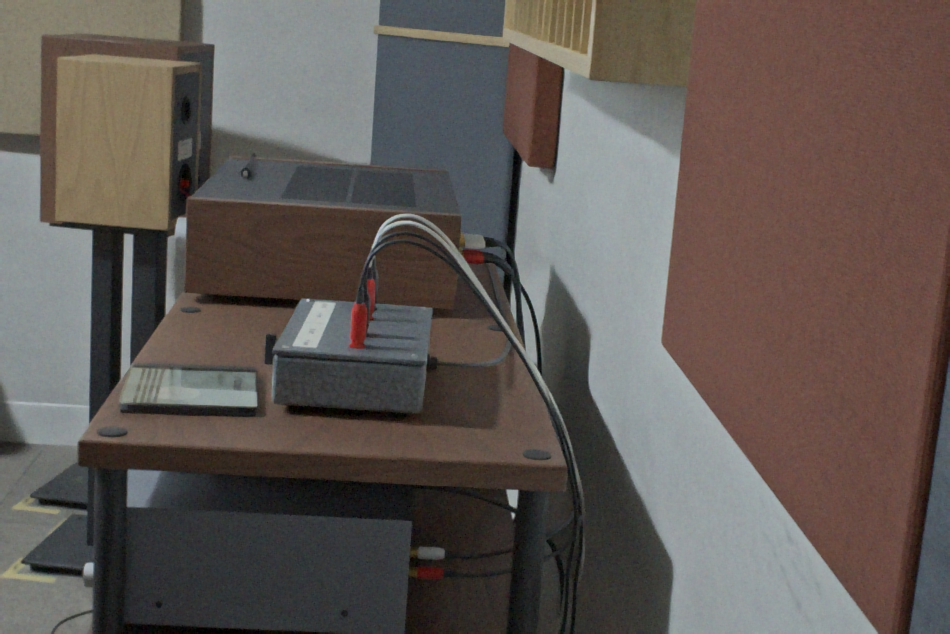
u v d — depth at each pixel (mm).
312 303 1547
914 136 629
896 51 657
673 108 1412
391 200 1882
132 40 2812
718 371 959
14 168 3189
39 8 3072
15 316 3259
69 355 3283
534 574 1301
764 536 1001
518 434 1349
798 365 779
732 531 1089
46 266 3238
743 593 1047
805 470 756
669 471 1328
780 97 848
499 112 2927
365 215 1775
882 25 678
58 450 3281
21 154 3183
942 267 589
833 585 849
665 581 1317
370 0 3147
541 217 2522
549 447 1317
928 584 583
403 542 1327
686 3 1207
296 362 1347
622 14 1207
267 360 1461
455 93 3001
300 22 3150
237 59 3161
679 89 1388
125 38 2872
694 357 1033
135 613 1330
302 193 1884
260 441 1273
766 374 842
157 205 2485
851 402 690
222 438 1274
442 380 1518
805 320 772
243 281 1786
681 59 1217
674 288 1117
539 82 2308
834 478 708
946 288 587
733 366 920
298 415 1358
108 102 2458
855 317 692
